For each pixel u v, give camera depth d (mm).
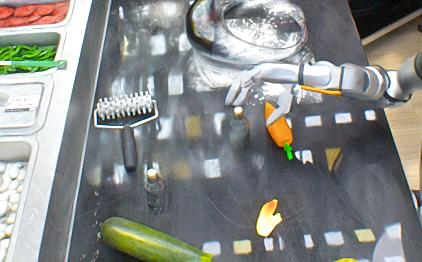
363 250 1023
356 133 1240
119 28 1598
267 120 1180
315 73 1141
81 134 1272
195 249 1016
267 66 1167
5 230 1018
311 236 1057
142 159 1237
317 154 1206
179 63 1466
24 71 1330
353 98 1320
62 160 1115
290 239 1057
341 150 1208
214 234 1080
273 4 1623
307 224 1078
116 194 1170
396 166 1161
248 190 1152
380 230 1052
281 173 1177
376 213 1081
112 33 1584
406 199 1098
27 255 928
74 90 1248
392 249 1018
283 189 1146
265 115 1265
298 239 1055
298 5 1609
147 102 1322
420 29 2795
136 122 1322
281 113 1172
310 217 1090
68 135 1172
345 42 1473
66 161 1141
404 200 1097
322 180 1154
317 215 1091
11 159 1152
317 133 1250
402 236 1036
